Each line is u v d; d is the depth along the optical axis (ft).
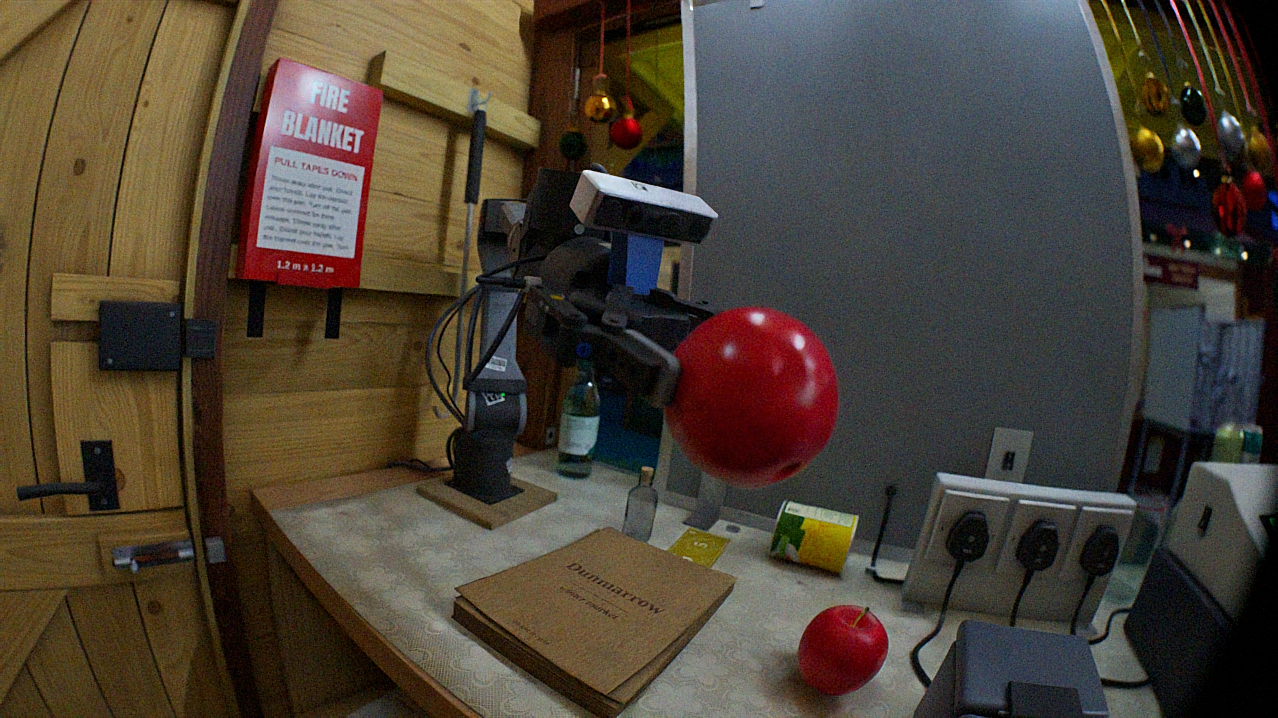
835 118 1.713
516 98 3.196
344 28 2.191
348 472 2.475
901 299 1.530
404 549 1.632
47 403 1.335
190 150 1.730
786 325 0.546
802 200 1.847
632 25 4.432
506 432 2.143
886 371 1.564
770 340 0.530
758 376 0.513
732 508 2.003
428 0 2.552
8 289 1.193
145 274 1.649
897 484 1.475
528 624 1.131
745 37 1.996
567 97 3.037
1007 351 1.176
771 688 0.877
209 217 1.725
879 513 1.511
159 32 1.507
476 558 1.627
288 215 1.849
